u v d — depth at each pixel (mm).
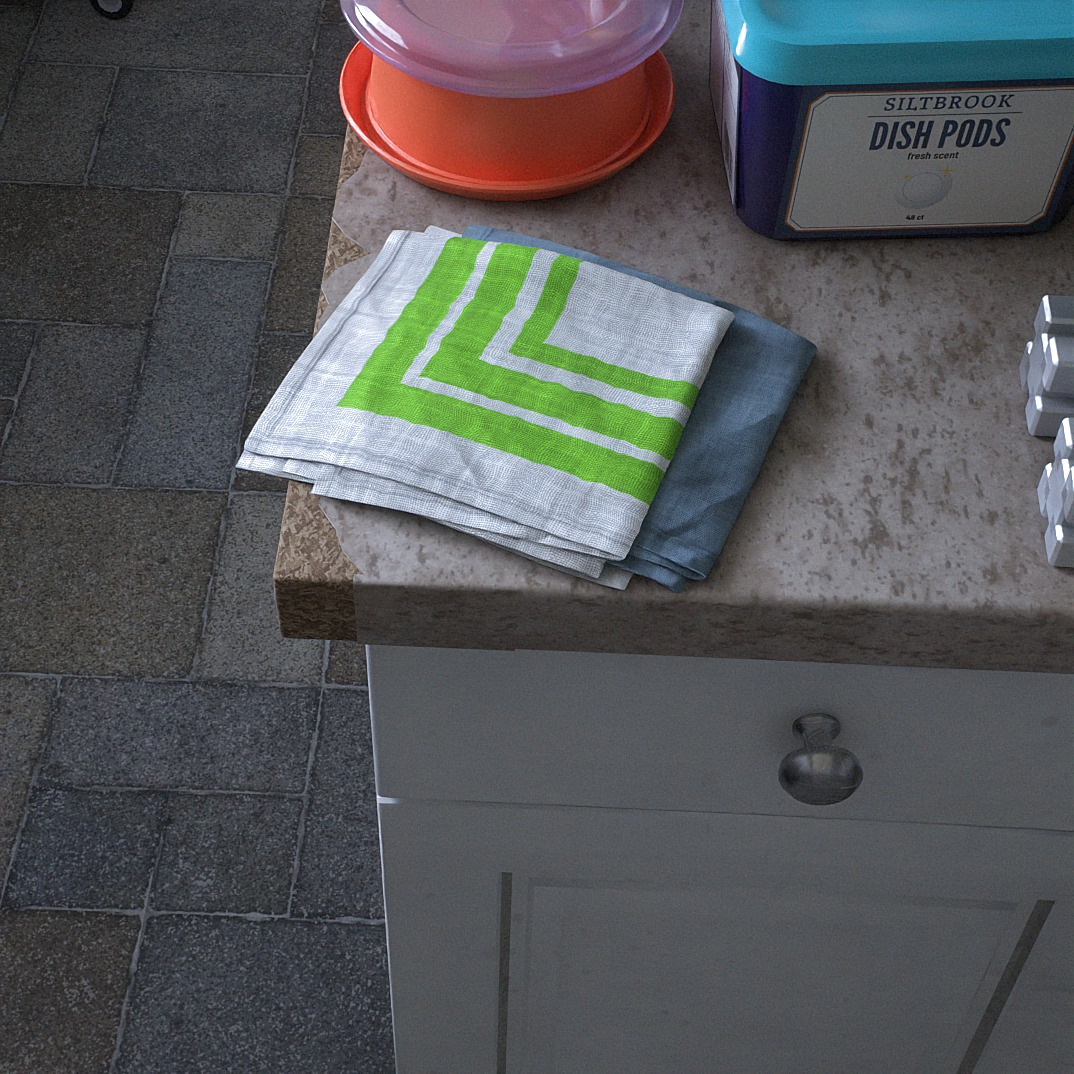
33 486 1907
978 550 661
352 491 667
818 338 735
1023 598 646
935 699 728
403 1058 1007
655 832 815
